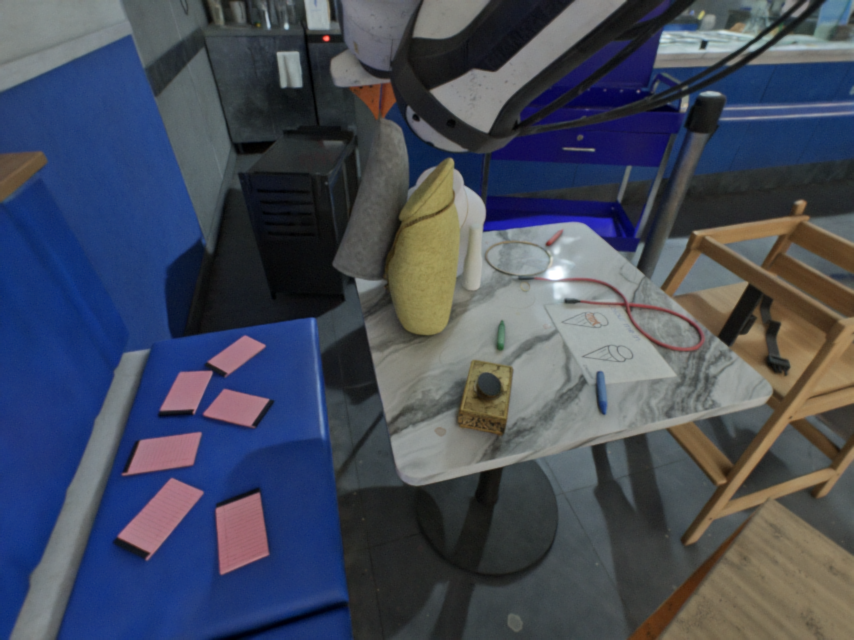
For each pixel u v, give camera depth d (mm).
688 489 1325
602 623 1048
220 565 697
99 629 636
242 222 2670
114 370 1089
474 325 771
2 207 718
